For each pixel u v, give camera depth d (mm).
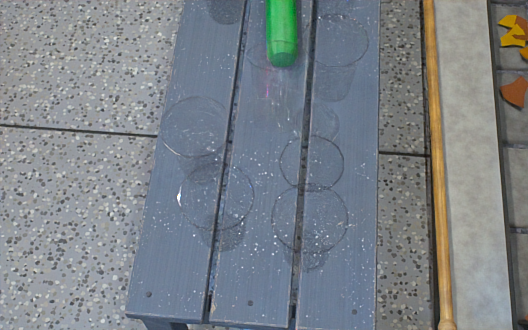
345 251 948
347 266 938
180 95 1077
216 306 915
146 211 983
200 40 1128
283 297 919
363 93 1072
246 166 1015
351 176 1003
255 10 1155
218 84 1085
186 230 968
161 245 958
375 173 1005
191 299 921
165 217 978
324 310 910
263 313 910
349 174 1005
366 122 1046
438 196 1346
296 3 1161
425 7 1591
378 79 1084
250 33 1132
